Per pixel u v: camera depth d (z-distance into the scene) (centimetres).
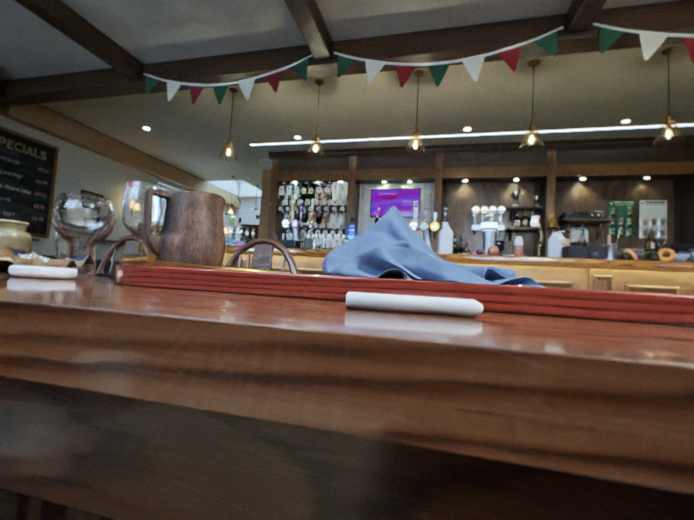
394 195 543.5
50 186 476.7
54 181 480.2
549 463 9.5
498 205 511.3
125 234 594.9
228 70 322.4
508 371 9.9
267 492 17.0
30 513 112.1
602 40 246.0
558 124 420.6
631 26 243.0
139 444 19.0
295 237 379.2
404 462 15.5
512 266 283.1
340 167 543.1
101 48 304.2
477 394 10.0
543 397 9.6
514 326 16.3
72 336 13.8
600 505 13.6
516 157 480.7
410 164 516.3
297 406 11.3
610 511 13.5
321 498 16.3
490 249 283.6
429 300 20.3
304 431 16.8
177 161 646.9
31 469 20.7
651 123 405.1
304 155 557.0
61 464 20.2
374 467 15.8
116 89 362.0
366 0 253.8
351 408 10.9
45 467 20.4
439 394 10.3
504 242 493.0
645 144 442.5
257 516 17.0
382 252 51.4
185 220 69.6
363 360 10.9
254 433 17.4
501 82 343.2
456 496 14.9
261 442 17.3
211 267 61.3
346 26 280.7
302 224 381.5
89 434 19.8
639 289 259.7
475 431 10.0
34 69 370.1
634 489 13.4
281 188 564.9
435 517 15.1
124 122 489.5
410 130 460.7
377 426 10.7
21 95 387.5
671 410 8.9
